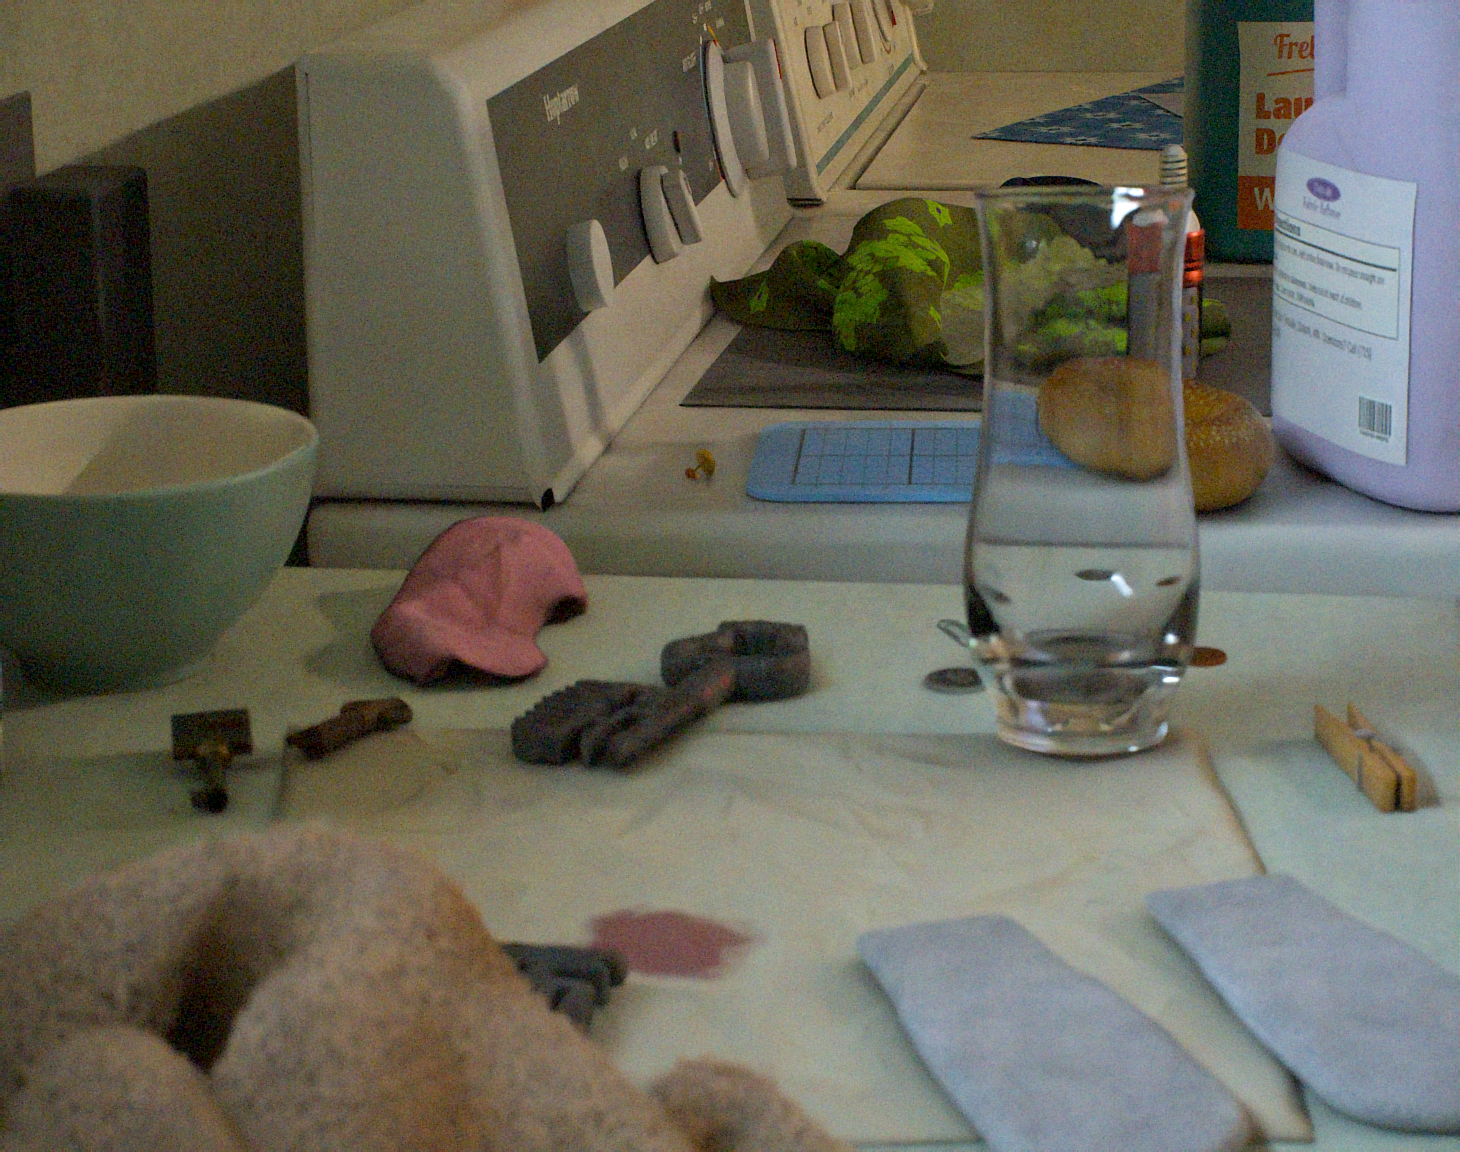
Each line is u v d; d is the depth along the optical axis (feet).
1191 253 4.981
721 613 3.942
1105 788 3.286
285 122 5.841
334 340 4.442
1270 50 6.004
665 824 3.225
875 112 8.020
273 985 2.033
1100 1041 2.631
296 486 3.671
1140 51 11.439
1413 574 4.251
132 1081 1.940
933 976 2.769
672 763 3.399
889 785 3.324
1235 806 3.253
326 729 3.420
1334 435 4.433
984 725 3.512
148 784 3.377
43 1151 1.931
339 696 3.653
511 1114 2.027
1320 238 4.432
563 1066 2.051
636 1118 2.020
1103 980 2.826
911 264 5.366
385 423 4.453
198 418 3.952
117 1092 1.935
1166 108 8.023
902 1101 2.594
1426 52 4.192
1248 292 5.824
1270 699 3.581
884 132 7.890
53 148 4.706
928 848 3.147
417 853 3.159
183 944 2.150
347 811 3.273
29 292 4.330
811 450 4.685
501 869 3.114
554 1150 2.012
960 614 3.919
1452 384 4.261
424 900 2.121
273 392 5.798
